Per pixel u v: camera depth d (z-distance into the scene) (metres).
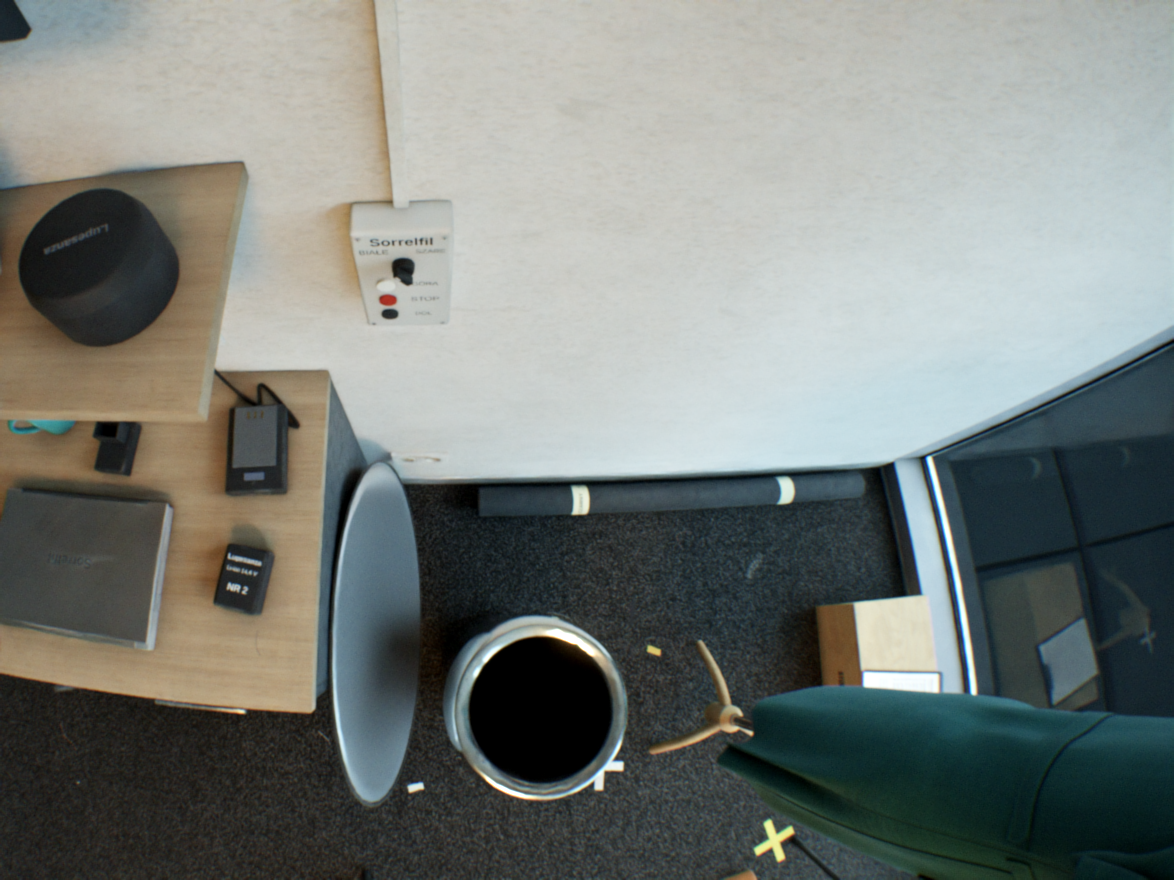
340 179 0.542
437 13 0.374
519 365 0.951
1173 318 0.666
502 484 1.773
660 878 1.267
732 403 1.117
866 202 0.525
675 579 1.617
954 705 0.592
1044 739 0.417
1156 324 0.695
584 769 0.914
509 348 0.891
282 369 0.976
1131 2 0.239
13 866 1.321
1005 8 0.289
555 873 1.301
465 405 1.134
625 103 0.443
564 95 0.440
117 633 0.779
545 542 1.691
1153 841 0.209
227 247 0.474
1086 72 0.311
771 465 1.646
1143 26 0.250
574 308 0.770
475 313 0.789
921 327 0.779
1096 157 0.393
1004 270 0.608
